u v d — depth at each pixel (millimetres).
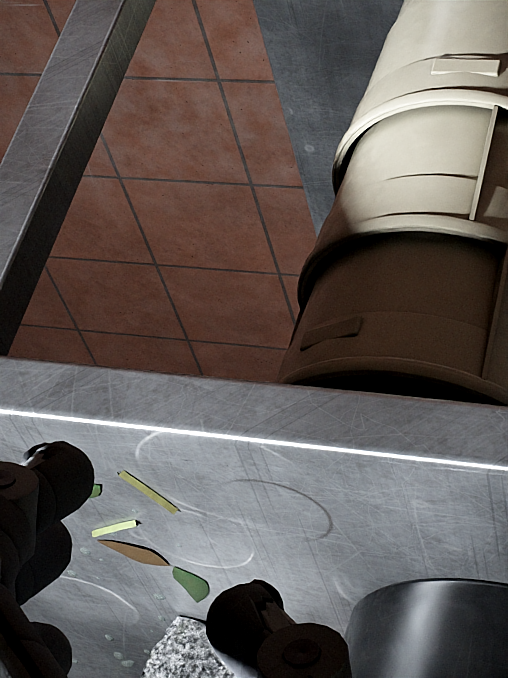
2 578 244
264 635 281
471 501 730
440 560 795
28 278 902
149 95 1854
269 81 1774
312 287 1066
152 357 2403
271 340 2264
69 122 944
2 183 922
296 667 271
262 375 2359
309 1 1374
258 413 747
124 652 1058
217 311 2235
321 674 268
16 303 890
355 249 978
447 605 796
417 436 718
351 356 901
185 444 759
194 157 1935
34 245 906
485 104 1004
